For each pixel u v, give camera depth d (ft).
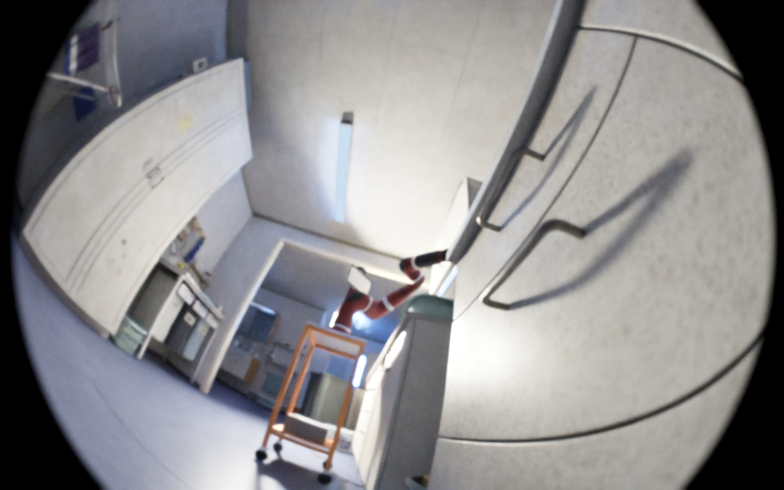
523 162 1.001
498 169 1.144
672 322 0.185
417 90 5.719
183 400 3.049
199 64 3.186
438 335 3.067
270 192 9.557
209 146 4.682
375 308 5.424
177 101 3.086
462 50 4.667
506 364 0.699
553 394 0.427
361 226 9.885
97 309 1.863
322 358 14.870
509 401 0.587
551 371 0.475
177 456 0.987
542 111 0.856
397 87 5.760
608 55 0.378
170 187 3.782
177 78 3.169
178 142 3.604
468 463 0.594
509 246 0.973
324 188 8.840
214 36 4.201
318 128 7.080
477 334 1.019
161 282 4.697
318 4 4.173
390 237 9.989
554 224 0.522
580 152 0.573
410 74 5.429
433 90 5.628
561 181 0.669
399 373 2.705
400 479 1.748
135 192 2.776
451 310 3.500
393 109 6.250
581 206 0.546
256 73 5.815
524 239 0.858
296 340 14.849
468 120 6.009
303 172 8.476
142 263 3.267
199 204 4.961
